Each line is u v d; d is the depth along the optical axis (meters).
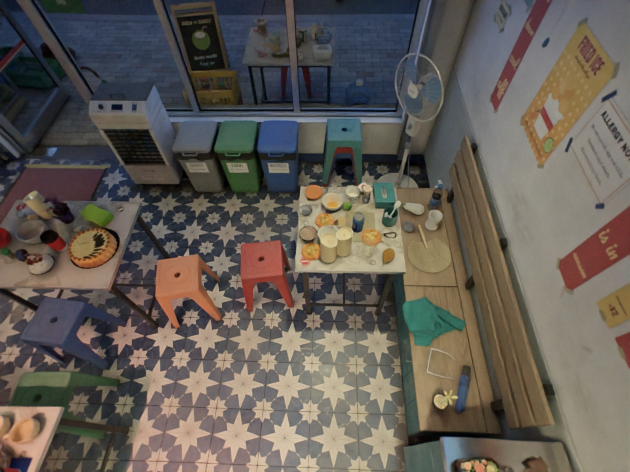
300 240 2.008
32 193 2.050
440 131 2.772
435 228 2.353
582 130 1.232
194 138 2.790
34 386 1.895
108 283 1.889
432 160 2.974
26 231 2.070
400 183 3.076
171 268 2.264
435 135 2.900
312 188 2.178
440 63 2.507
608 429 1.110
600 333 1.138
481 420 1.750
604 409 1.124
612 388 1.093
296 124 2.863
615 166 1.092
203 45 3.760
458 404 1.753
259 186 3.170
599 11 1.186
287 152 2.714
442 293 2.123
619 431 1.072
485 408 1.778
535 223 1.494
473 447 1.338
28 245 2.034
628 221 1.041
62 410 1.571
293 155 2.751
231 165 2.871
